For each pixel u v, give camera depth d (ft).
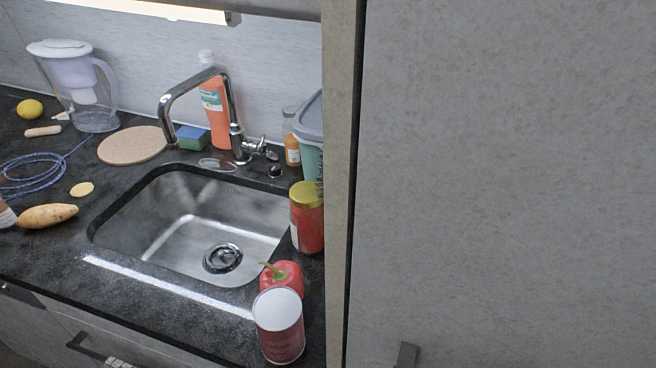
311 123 2.447
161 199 3.436
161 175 3.336
